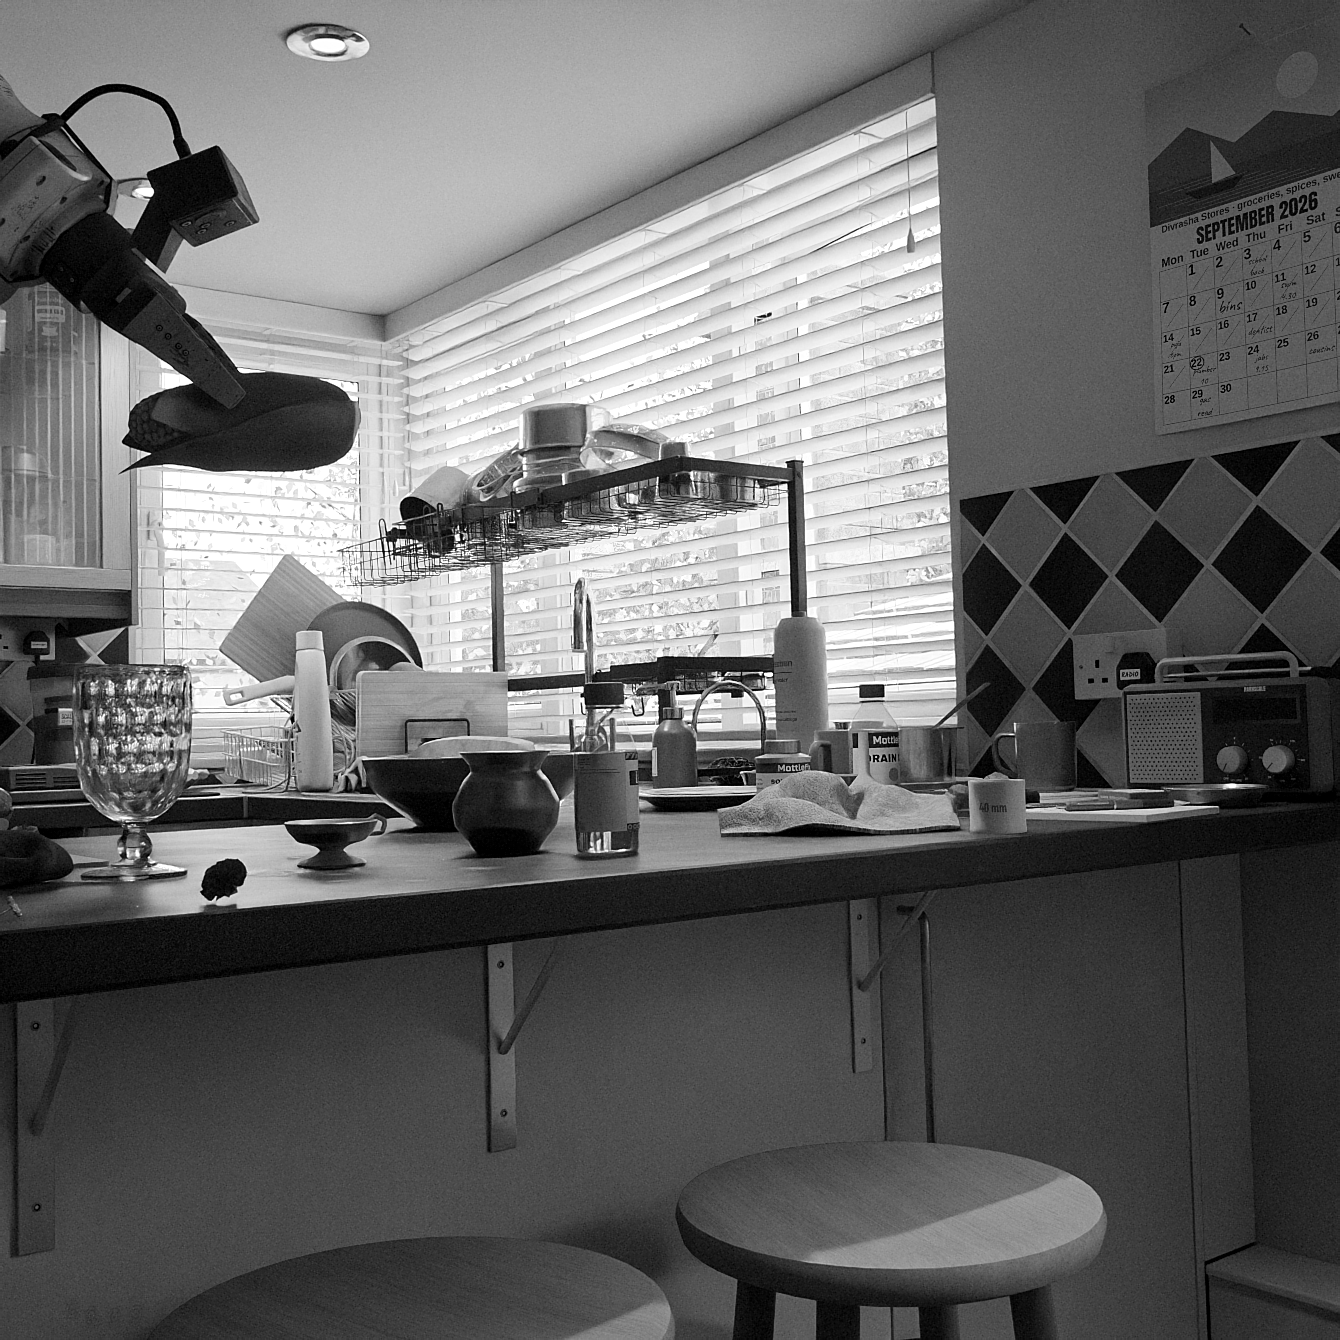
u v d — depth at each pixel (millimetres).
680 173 2830
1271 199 1897
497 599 3207
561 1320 938
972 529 2269
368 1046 1192
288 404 934
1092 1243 1074
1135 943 1790
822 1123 1476
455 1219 1230
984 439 2262
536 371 3346
